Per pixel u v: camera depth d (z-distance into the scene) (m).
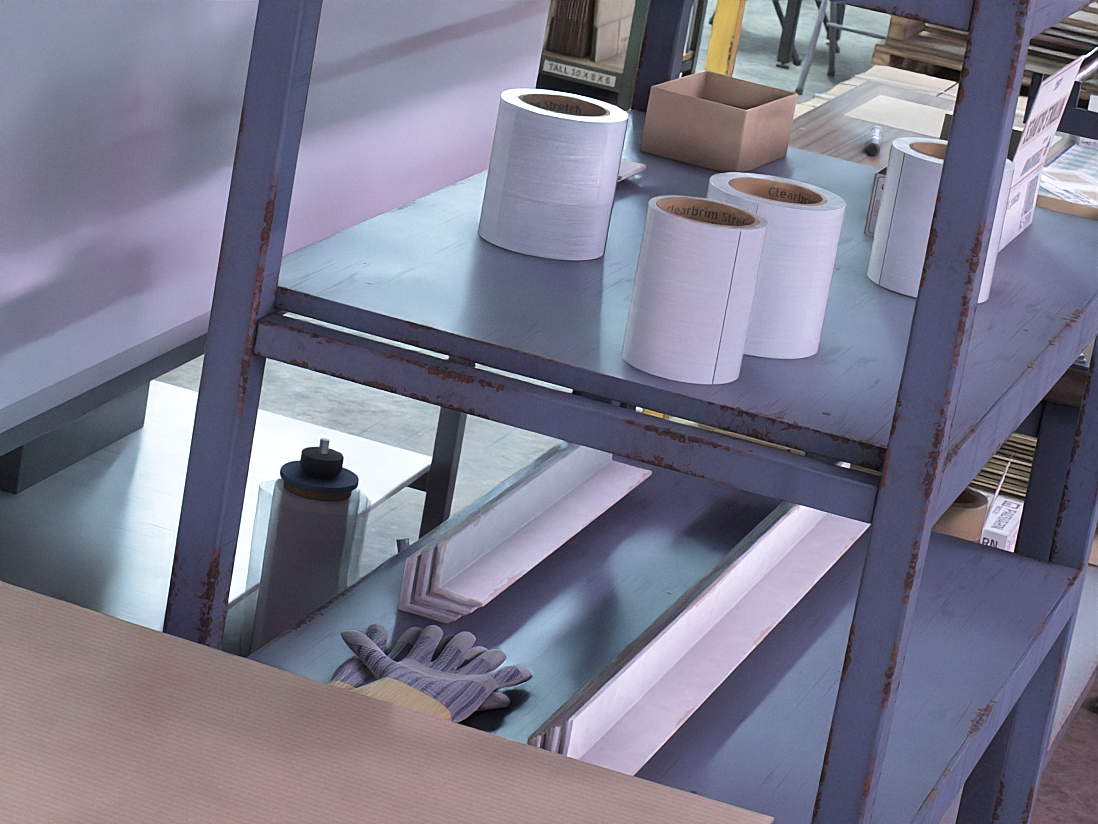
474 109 4.580
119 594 4.144
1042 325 2.841
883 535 2.340
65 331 3.380
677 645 2.813
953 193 2.296
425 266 2.669
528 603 2.996
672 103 3.261
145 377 3.660
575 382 2.452
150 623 4.064
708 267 2.444
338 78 4.017
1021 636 3.140
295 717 2.331
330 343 2.477
